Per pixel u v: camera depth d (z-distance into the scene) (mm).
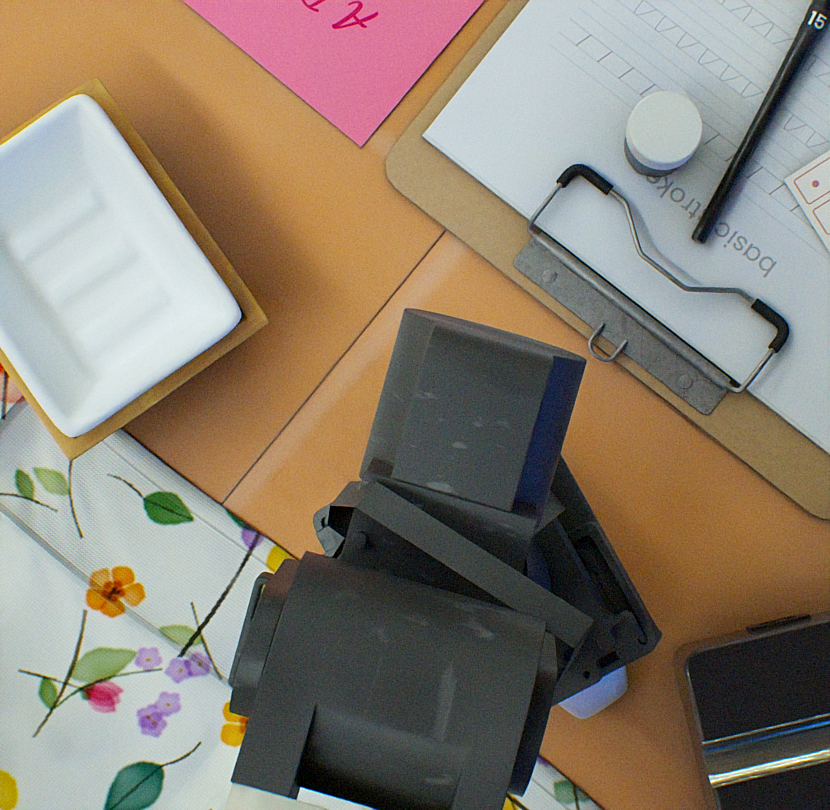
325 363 735
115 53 747
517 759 442
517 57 739
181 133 744
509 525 485
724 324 730
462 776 426
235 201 741
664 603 726
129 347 712
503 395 483
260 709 428
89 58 746
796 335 729
